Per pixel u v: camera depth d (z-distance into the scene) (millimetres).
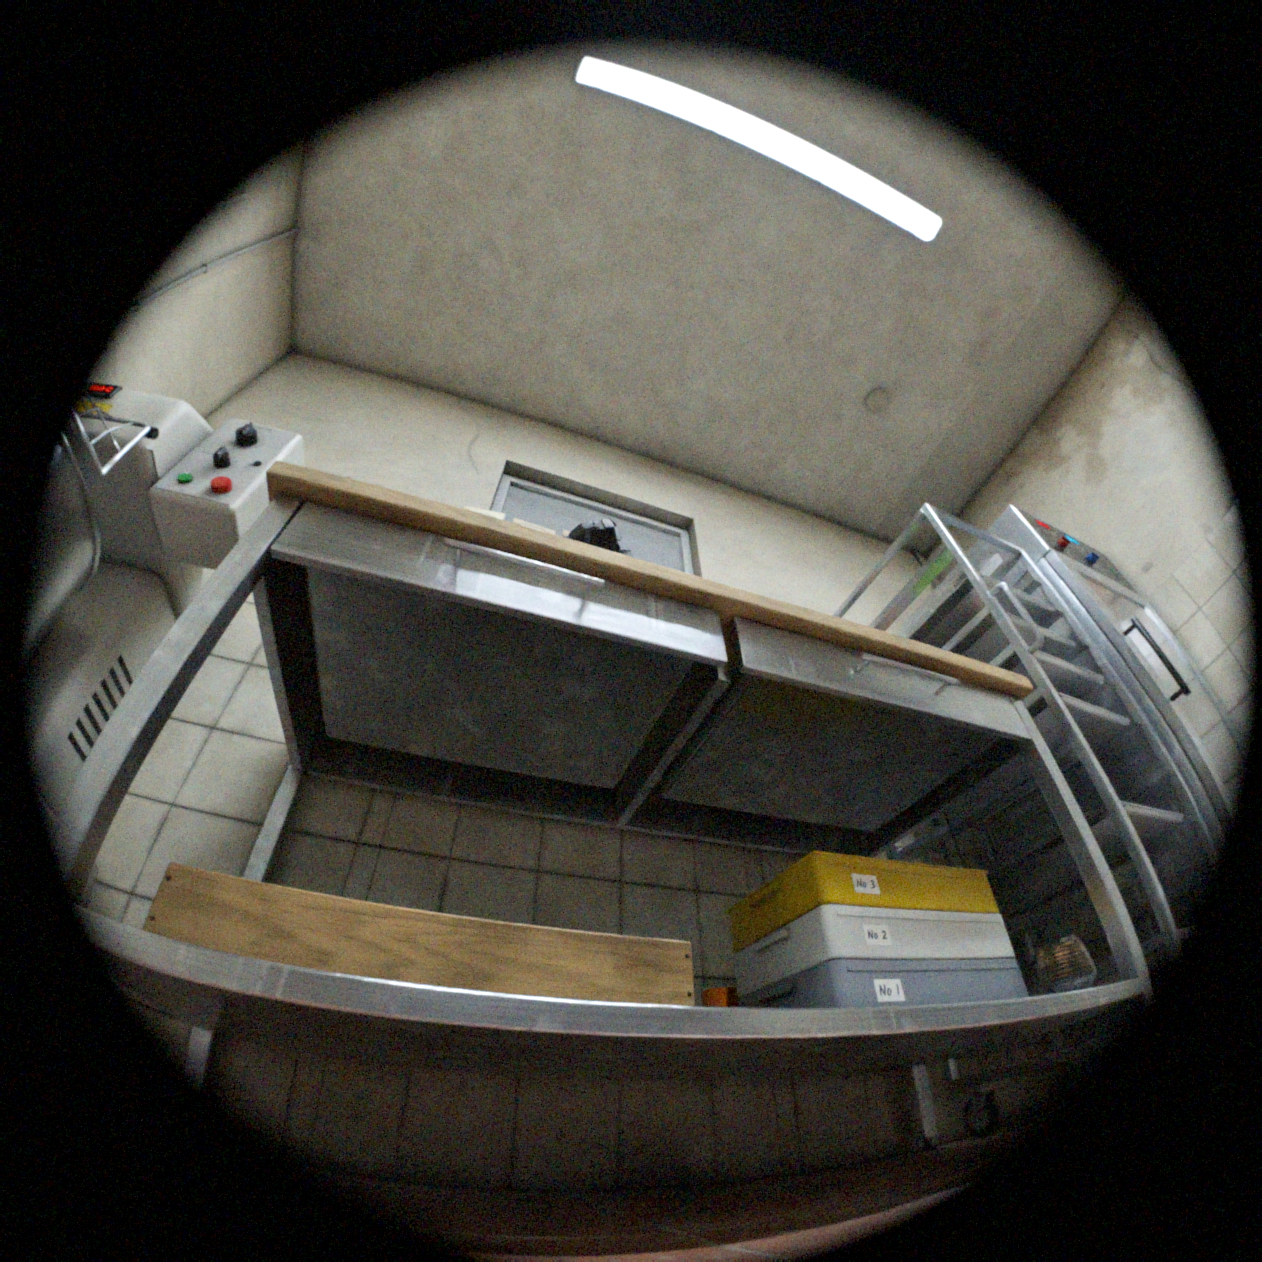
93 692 814
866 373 2489
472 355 2418
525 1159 844
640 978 624
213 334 1699
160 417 824
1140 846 899
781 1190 751
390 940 554
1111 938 798
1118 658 1464
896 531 3157
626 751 1087
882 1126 1062
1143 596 1949
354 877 1063
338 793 1163
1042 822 1590
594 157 1861
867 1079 1128
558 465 2436
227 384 1905
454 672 906
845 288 2214
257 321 1964
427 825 1190
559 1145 876
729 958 1226
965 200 1908
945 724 1036
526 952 599
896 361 2441
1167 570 1860
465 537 841
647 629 854
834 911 770
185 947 387
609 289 2229
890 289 2207
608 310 2293
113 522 874
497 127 1762
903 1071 1129
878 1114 1079
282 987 399
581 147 1833
